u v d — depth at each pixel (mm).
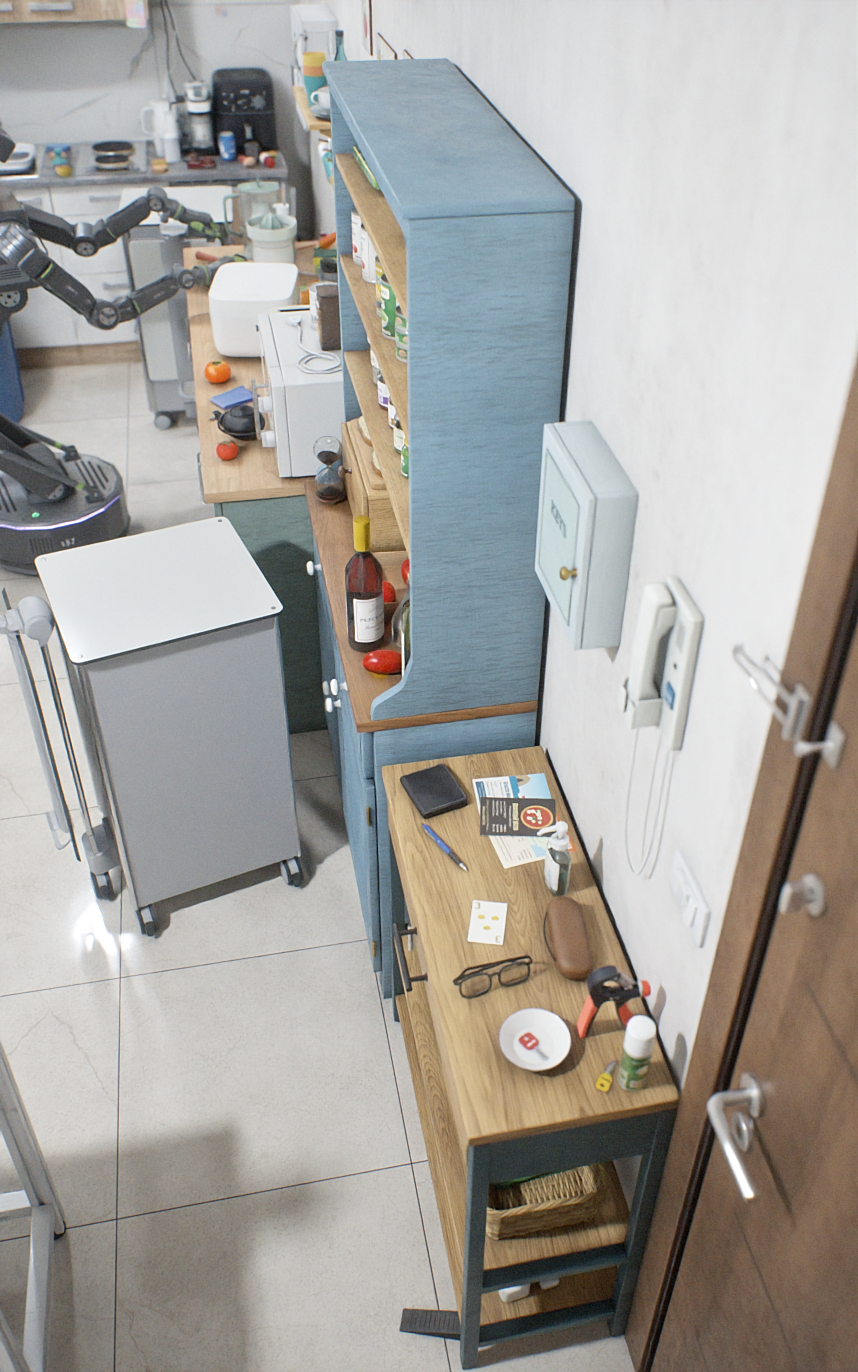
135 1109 2608
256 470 3119
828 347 1114
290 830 3013
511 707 2349
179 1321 2266
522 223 1764
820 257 1109
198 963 2916
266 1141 2555
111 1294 2303
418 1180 2492
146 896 2925
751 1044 1500
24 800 3344
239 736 2761
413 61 2449
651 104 1466
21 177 5056
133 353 5604
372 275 2518
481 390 1917
